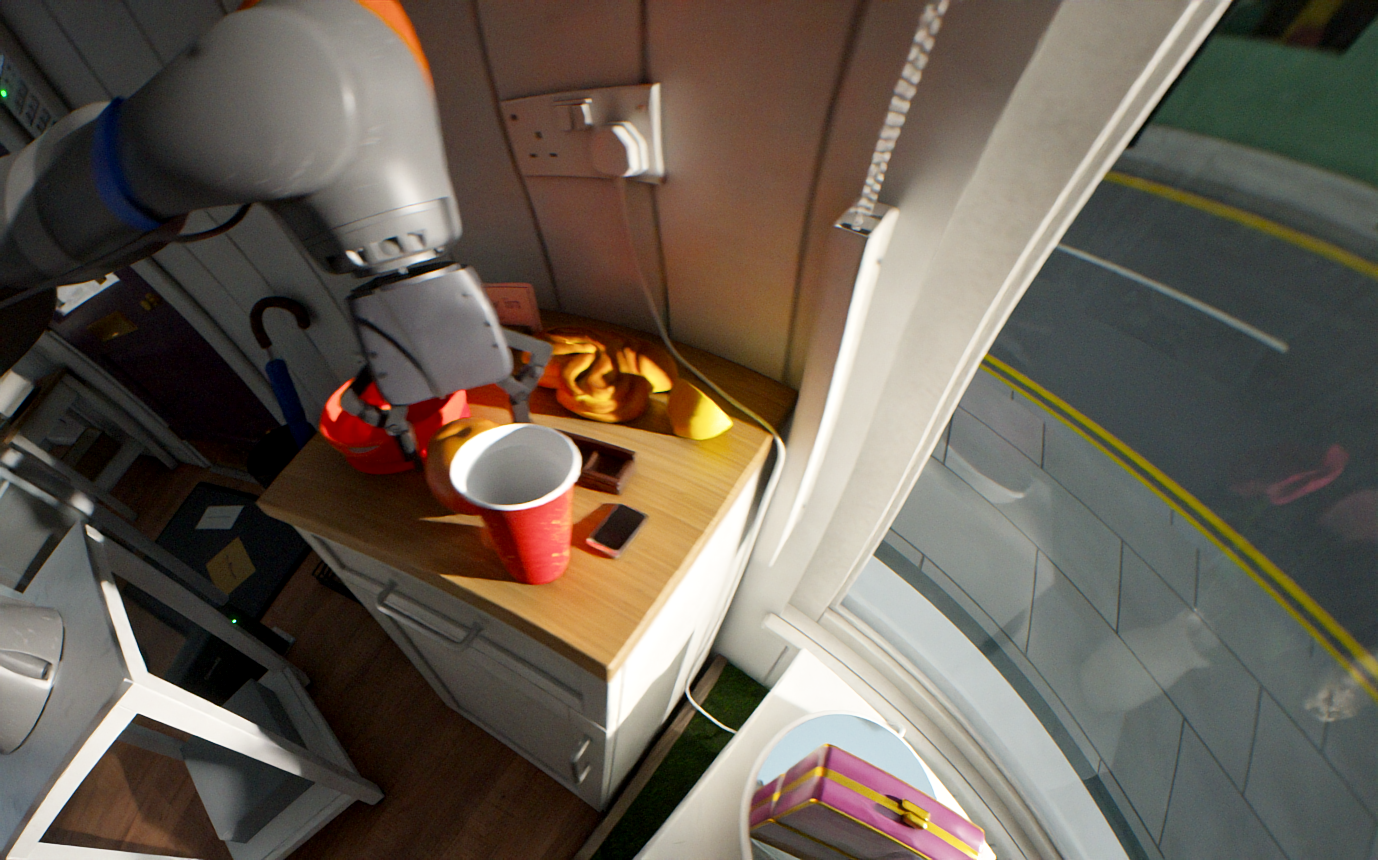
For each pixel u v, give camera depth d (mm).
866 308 109
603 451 318
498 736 1039
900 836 273
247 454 1377
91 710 531
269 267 423
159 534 1736
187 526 1662
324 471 435
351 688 1321
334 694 1339
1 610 508
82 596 576
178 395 1097
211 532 1600
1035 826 391
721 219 118
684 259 186
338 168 79
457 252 310
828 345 143
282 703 1217
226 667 1290
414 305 197
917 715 529
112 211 81
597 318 335
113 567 723
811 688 430
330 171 79
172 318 640
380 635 1302
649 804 910
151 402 1217
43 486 629
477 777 1180
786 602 586
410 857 1226
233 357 746
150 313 626
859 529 380
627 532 320
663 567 314
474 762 1185
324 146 62
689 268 194
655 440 316
